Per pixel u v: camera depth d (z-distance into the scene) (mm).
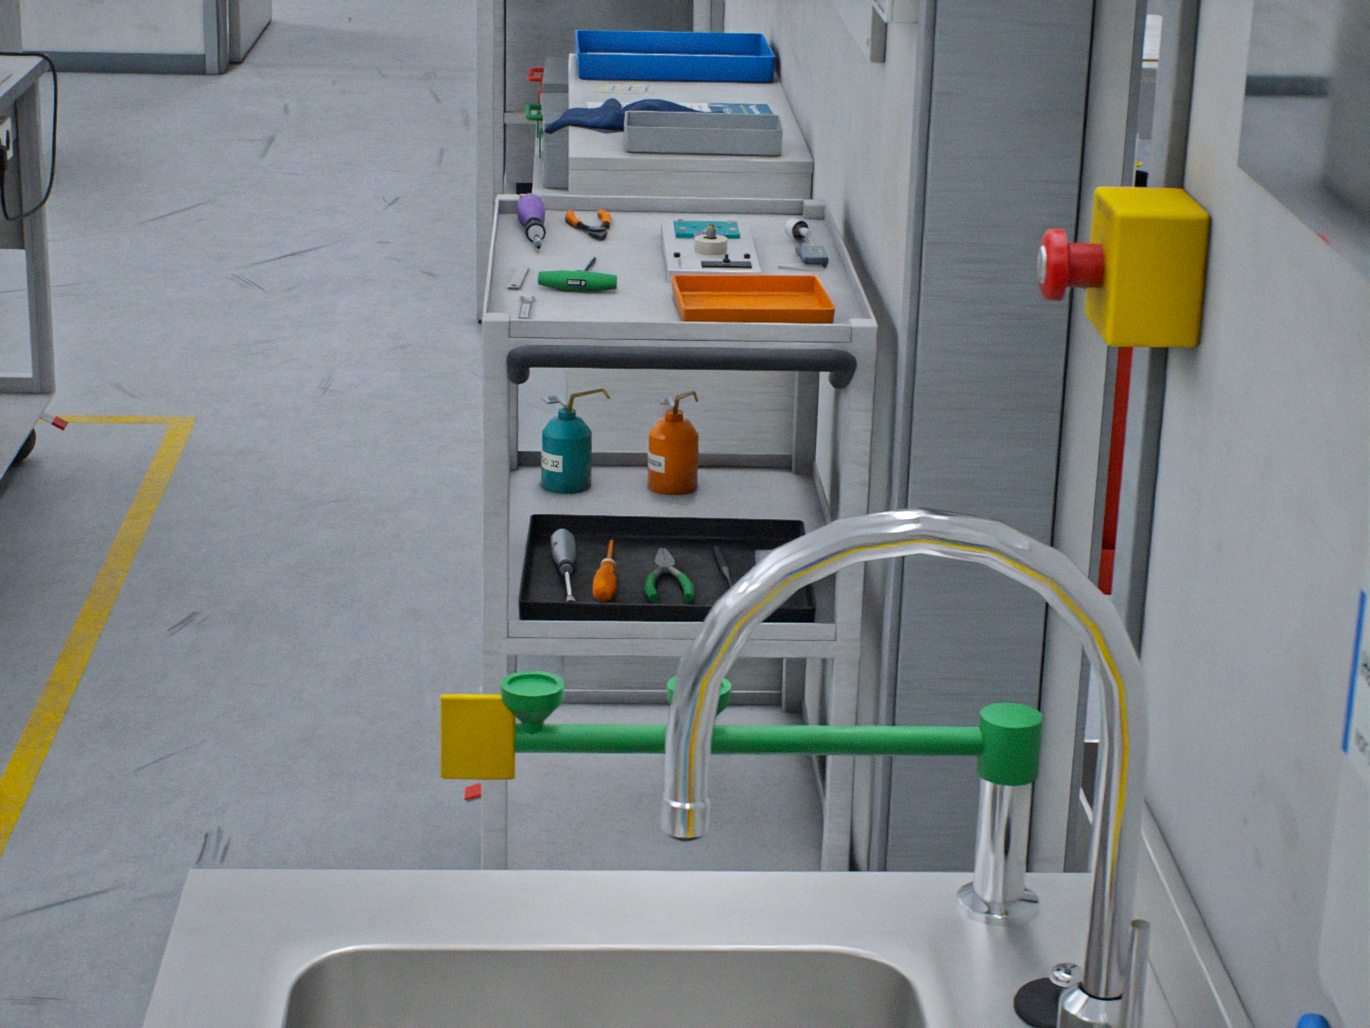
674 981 1571
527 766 3444
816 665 3723
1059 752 2881
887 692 2848
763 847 3241
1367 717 888
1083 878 1665
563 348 2752
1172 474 1580
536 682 1572
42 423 5425
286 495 5041
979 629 2812
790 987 1576
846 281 3097
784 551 1265
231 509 4956
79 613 4440
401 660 4285
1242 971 1407
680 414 3408
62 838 3649
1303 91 1293
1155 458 1617
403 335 6134
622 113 4005
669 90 4357
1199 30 1526
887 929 1594
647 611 2972
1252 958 1387
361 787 3830
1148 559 1642
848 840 3045
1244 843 1406
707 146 3861
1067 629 2832
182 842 3648
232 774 3859
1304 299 1304
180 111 8623
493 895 1622
